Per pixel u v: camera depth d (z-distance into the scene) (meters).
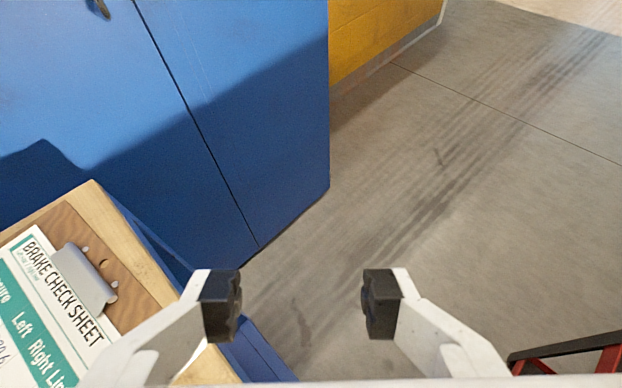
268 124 0.799
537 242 1.179
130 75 0.484
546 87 1.730
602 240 1.172
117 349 0.069
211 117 0.649
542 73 1.808
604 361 0.512
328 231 1.249
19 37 0.369
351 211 1.301
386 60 1.948
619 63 1.832
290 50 0.705
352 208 1.310
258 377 0.853
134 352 0.068
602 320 1.007
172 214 0.730
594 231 1.196
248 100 0.699
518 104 1.656
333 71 1.605
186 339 0.083
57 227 0.321
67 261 0.290
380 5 1.575
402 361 0.964
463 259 1.153
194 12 0.501
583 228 1.205
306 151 1.020
